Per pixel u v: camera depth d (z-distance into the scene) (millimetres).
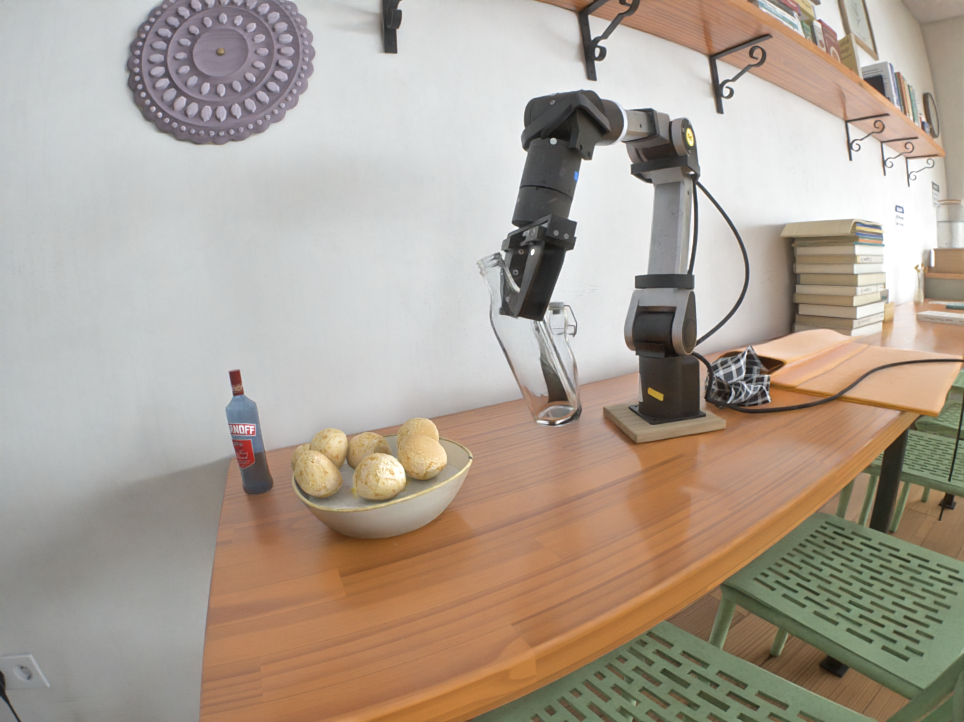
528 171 452
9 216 460
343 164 686
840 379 761
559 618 298
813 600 601
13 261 473
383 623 304
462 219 788
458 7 724
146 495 606
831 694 765
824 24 1009
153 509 612
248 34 573
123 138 527
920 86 2042
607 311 955
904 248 1863
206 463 647
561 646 277
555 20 815
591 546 383
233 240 629
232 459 650
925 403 567
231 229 625
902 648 441
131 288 568
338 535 431
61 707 528
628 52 905
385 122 705
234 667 251
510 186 820
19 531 504
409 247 754
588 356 947
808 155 1293
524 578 349
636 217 962
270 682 241
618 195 933
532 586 338
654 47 938
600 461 561
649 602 312
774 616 597
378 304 744
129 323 572
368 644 282
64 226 506
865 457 493
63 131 480
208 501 653
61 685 532
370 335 744
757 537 374
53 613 531
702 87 1023
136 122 532
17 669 492
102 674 572
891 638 467
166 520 623
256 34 579
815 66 996
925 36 2144
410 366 782
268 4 576
